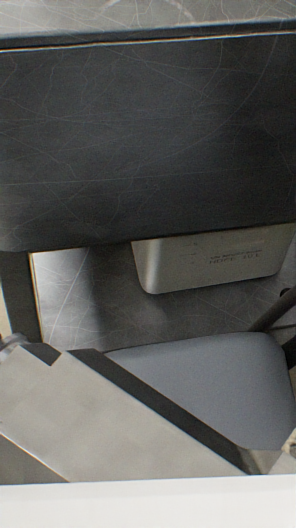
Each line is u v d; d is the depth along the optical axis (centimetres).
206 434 14.3
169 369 85.4
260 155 78.3
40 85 63.8
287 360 93.7
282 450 15.0
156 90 67.1
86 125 69.2
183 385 85.1
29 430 13.4
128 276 127.2
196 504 9.5
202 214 85.5
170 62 64.6
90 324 123.7
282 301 85.5
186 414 14.7
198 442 13.6
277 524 9.3
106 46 61.6
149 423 13.7
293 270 131.8
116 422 13.6
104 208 80.8
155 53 63.3
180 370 85.6
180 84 67.1
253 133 75.0
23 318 100.4
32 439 13.3
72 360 13.9
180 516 9.3
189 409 84.4
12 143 69.2
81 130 69.6
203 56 64.7
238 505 9.6
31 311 99.2
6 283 92.0
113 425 13.6
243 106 71.3
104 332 123.7
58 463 13.2
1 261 87.7
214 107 70.6
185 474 13.4
